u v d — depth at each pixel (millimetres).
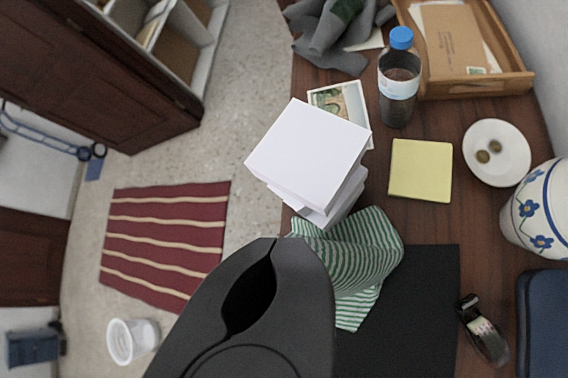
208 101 1769
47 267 2049
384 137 362
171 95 1449
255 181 1389
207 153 1617
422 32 362
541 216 153
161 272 1517
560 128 216
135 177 1933
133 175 1956
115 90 1231
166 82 1383
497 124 267
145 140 1810
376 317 295
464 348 234
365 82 400
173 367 65
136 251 1683
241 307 108
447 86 299
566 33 165
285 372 61
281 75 1527
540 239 158
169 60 1691
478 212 273
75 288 2010
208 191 1509
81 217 2252
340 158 204
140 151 1974
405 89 257
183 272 1436
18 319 1664
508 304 223
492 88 281
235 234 1353
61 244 2232
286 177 209
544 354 159
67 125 1451
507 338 210
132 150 1940
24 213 1859
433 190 296
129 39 1142
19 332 1550
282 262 114
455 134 311
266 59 1632
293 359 64
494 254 249
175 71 1743
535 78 254
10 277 1667
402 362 261
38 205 2013
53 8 713
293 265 110
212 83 1814
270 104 1497
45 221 2071
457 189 294
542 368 155
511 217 208
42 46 821
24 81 979
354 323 301
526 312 194
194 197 1549
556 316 165
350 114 397
